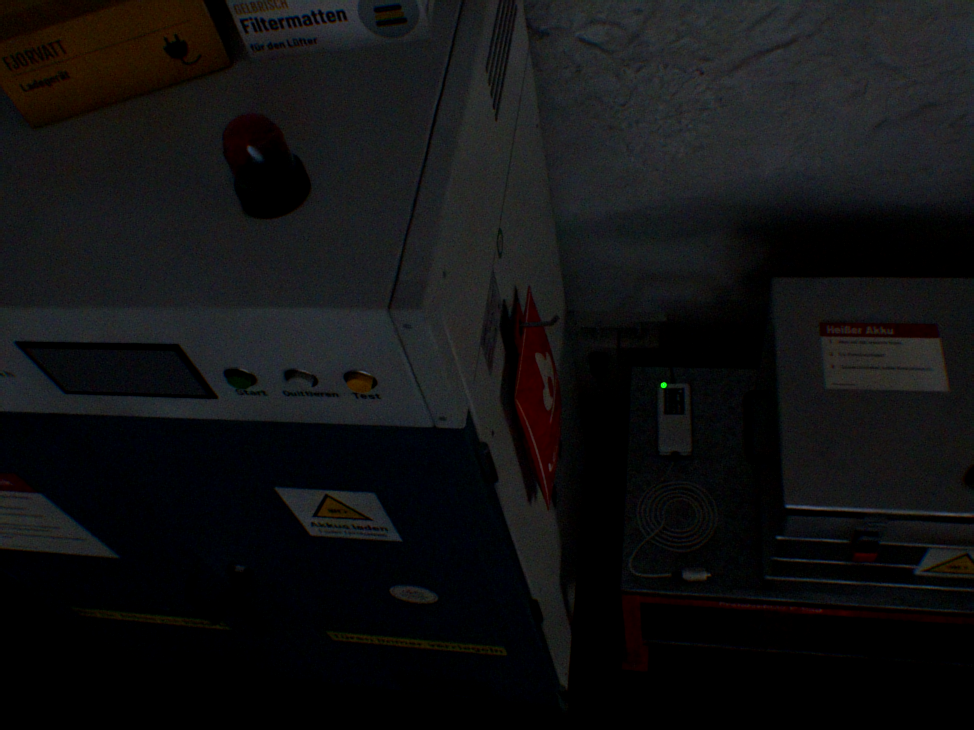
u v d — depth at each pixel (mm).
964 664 1683
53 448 1019
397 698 1923
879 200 1597
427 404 821
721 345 2027
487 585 1195
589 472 2153
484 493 963
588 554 2037
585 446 2195
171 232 801
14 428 988
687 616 1822
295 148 838
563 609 1679
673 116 1462
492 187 953
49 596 1553
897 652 1716
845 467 1238
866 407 1284
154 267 779
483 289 918
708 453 1647
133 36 873
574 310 1974
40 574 1448
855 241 1710
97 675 2062
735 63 1352
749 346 2018
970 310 1345
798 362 1344
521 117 1123
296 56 922
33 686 2071
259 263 760
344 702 1936
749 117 1444
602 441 2195
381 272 732
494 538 1061
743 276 1829
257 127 866
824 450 1258
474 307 879
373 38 901
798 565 1385
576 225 1753
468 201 844
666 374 1758
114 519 1185
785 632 1772
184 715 1976
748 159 1533
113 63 890
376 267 736
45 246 819
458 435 862
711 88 1399
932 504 1188
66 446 1009
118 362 828
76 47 867
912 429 1253
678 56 1349
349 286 729
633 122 1485
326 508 1053
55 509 1183
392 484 974
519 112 1108
